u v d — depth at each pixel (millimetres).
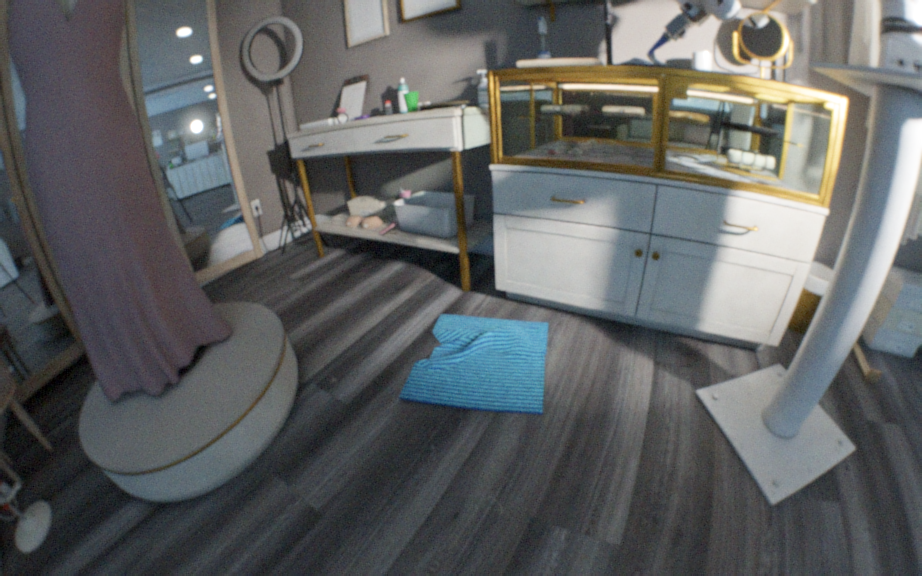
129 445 588
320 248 2116
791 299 836
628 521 612
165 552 486
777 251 816
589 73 908
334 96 2032
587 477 740
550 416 937
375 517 680
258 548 568
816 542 385
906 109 255
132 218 682
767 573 385
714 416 812
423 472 799
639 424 861
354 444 882
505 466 801
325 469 801
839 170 858
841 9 559
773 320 902
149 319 747
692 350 1099
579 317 1368
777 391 711
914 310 658
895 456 432
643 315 1169
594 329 1287
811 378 582
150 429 653
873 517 341
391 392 1070
